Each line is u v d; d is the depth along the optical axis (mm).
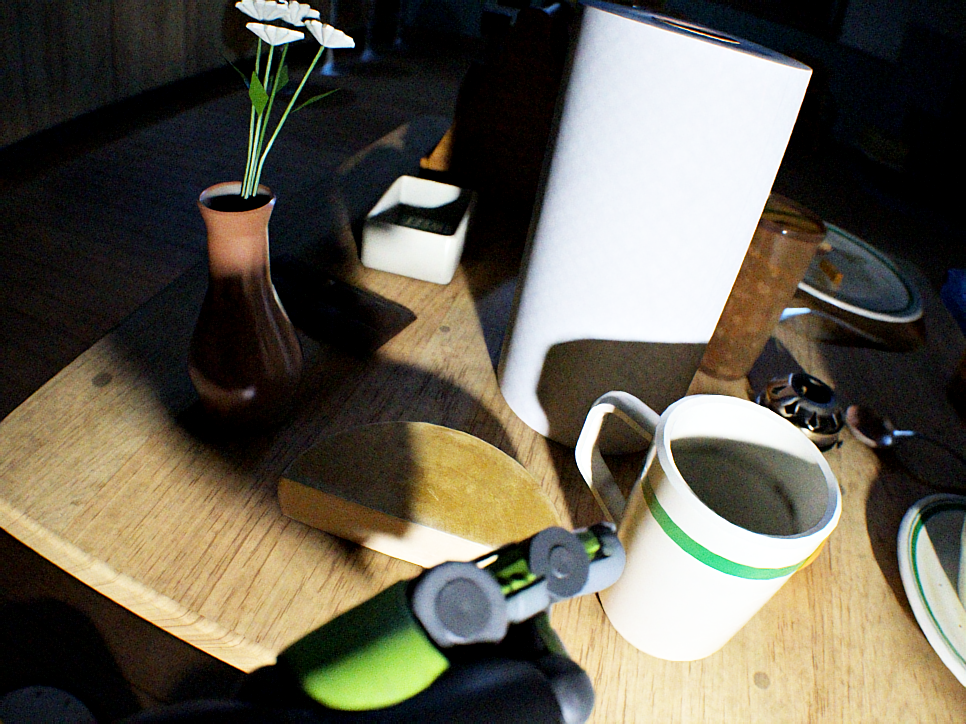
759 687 248
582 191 291
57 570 956
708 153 255
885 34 4152
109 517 269
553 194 310
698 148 254
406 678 104
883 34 4159
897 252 3087
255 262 283
